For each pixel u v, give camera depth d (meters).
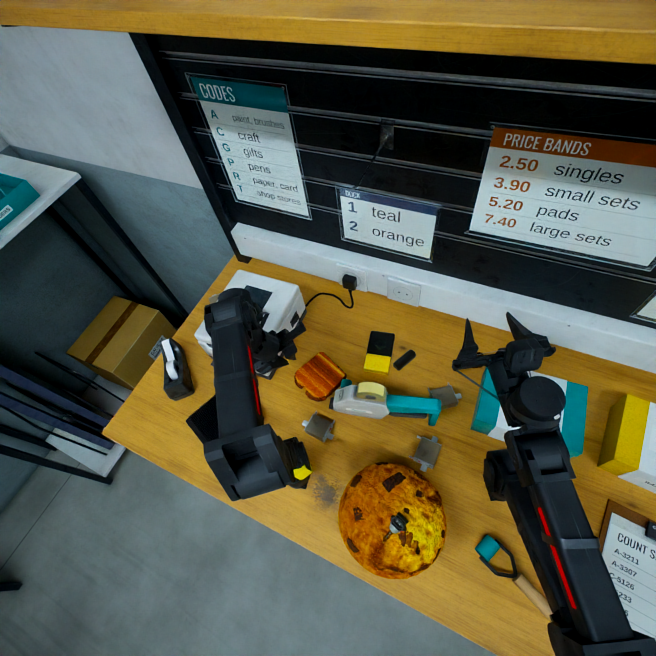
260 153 0.826
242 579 1.544
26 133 1.281
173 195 1.198
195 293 1.811
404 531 0.675
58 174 1.252
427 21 0.290
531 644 0.660
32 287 1.631
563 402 0.541
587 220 0.630
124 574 1.611
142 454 0.936
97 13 0.411
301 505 0.827
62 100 1.051
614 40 0.253
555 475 0.550
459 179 0.671
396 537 0.675
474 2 0.296
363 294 1.102
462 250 0.803
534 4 0.281
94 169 1.279
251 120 0.763
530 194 0.636
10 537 1.755
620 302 0.736
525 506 0.641
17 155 1.436
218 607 1.505
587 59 0.267
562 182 0.597
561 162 0.573
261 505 0.837
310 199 0.877
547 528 0.543
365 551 0.682
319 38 0.333
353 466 0.855
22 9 0.452
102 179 1.310
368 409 0.856
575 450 0.743
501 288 0.844
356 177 0.767
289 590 1.503
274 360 0.760
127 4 0.405
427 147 0.648
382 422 0.898
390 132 0.652
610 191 0.577
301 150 0.772
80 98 1.011
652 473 0.705
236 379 0.526
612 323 0.786
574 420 0.772
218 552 1.607
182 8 0.376
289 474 0.508
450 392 0.884
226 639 1.448
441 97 0.573
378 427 0.893
